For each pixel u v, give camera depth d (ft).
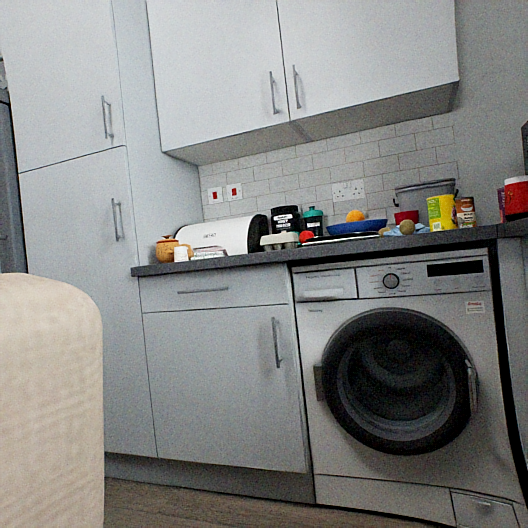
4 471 1.006
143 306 4.978
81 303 1.164
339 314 4.206
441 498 3.894
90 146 5.210
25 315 1.028
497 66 5.093
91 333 1.168
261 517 4.332
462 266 3.736
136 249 5.036
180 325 4.784
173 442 4.880
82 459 1.175
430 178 5.401
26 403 1.028
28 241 5.704
